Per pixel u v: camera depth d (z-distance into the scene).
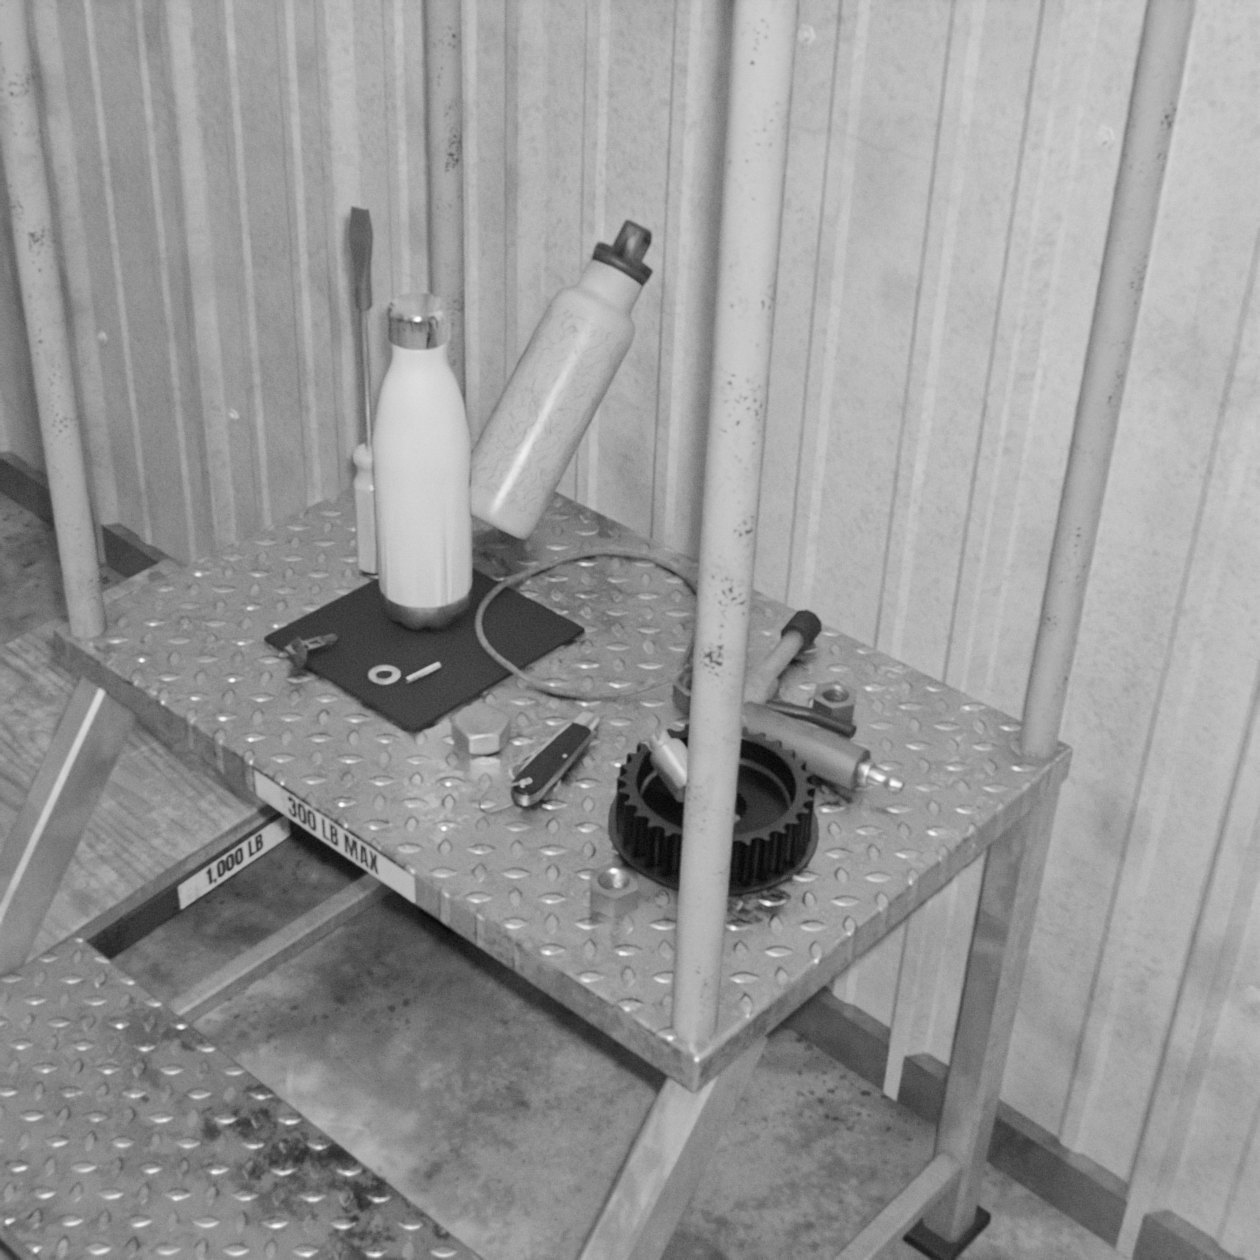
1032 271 1.387
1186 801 1.495
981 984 1.544
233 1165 1.421
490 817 1.345
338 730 1.419
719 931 1.135
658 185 1.630
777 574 1.713
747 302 0.913
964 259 1.443
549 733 1.424
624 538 1.645
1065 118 1.327
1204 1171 1.632
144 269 2.248
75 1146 1.430
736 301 0.915
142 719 1.998
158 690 1.451
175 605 1.543
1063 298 1.396
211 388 2.226
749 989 1.218
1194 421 1.360
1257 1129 1.567
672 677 1.455
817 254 1.537
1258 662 1.400
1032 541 1.501
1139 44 1.278
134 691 1.461
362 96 1.854
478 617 1.527
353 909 1.894
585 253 1.718
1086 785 1.559
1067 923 1.632
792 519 1.672
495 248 1.805
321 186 1.953
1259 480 1.342
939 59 1.390
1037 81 1.319
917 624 1.619
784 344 1.601
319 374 2.083
